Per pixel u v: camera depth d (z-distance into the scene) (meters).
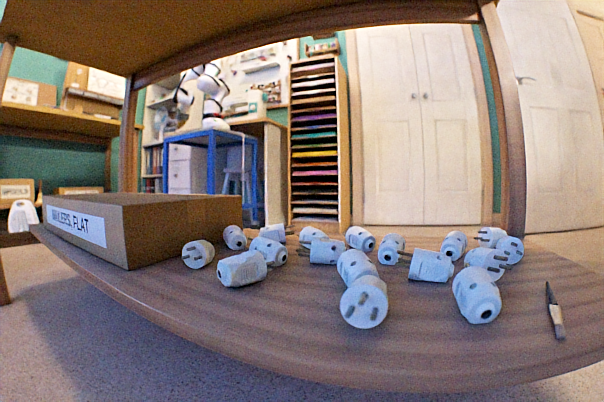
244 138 1.490
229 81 2.282
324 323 0.188
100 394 0.211
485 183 1.575
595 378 0.135
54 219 0.382
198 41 0.652
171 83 2.404
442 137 1.697
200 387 0.300
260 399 0.292
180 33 0.590
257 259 0.270
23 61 0.937
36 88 1.080
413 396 0.278
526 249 0.310
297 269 0.327
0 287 0.285
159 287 0.237
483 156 1.586
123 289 0.214
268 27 0.583
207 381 0.318
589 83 0.931
